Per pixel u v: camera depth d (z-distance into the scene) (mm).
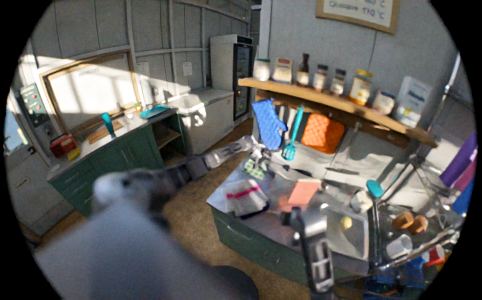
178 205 1501
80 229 74
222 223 765
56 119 747
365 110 354
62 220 898
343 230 502
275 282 876
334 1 328
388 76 363
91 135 1063
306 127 649
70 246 57
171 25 1520
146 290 55
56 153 691
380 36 307
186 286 64
